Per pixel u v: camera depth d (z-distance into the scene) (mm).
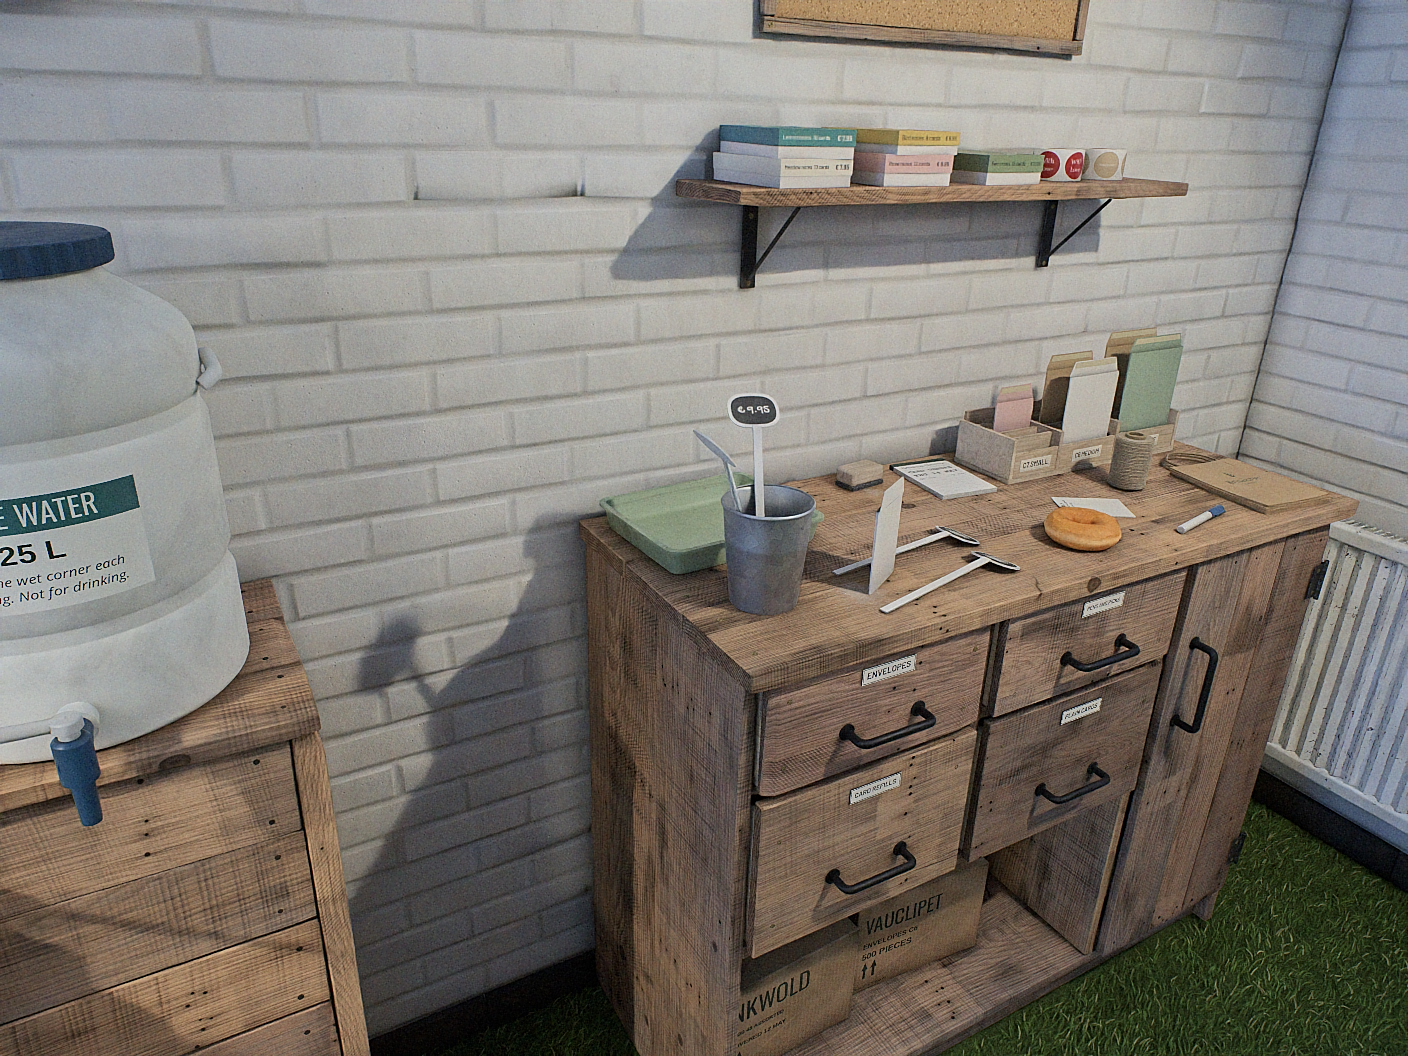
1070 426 1645
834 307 1524
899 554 1338
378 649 1351
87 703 865
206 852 966
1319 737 2090
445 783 1485
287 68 1054
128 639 874
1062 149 1482
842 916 1304
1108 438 1691
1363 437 1988
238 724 937
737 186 1224
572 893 1691
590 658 1504
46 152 980
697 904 1308
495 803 1544
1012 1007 1728
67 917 919
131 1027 993
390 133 1127
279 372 1158
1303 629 2070
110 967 958
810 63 1358
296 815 1000
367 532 1284
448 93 1145
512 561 1405
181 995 1008
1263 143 1890
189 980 1006
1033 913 1835
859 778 1218
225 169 1062
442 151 1164
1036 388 1818
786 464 1589
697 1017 1379
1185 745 1610
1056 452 1636
